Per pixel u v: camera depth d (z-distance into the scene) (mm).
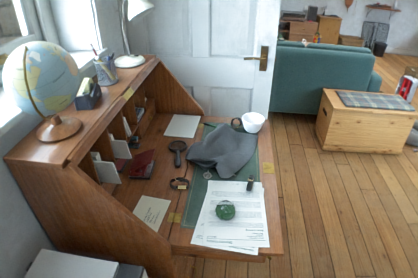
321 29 4914
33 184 708
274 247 821
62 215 776
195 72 1577
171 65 1561
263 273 1489
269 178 1083
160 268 886
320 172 2210
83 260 735
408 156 2379
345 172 2206
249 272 1495
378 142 2356
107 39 1257
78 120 786
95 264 727
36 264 711
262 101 1655
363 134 2326
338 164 2293
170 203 971
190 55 1525
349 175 2174
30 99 586
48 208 765
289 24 4905
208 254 839
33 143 707
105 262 734
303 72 2504
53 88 612
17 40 953
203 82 1610
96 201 713
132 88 1036
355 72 2439
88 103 849
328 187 2063
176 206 962
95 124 797
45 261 722
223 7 1361
